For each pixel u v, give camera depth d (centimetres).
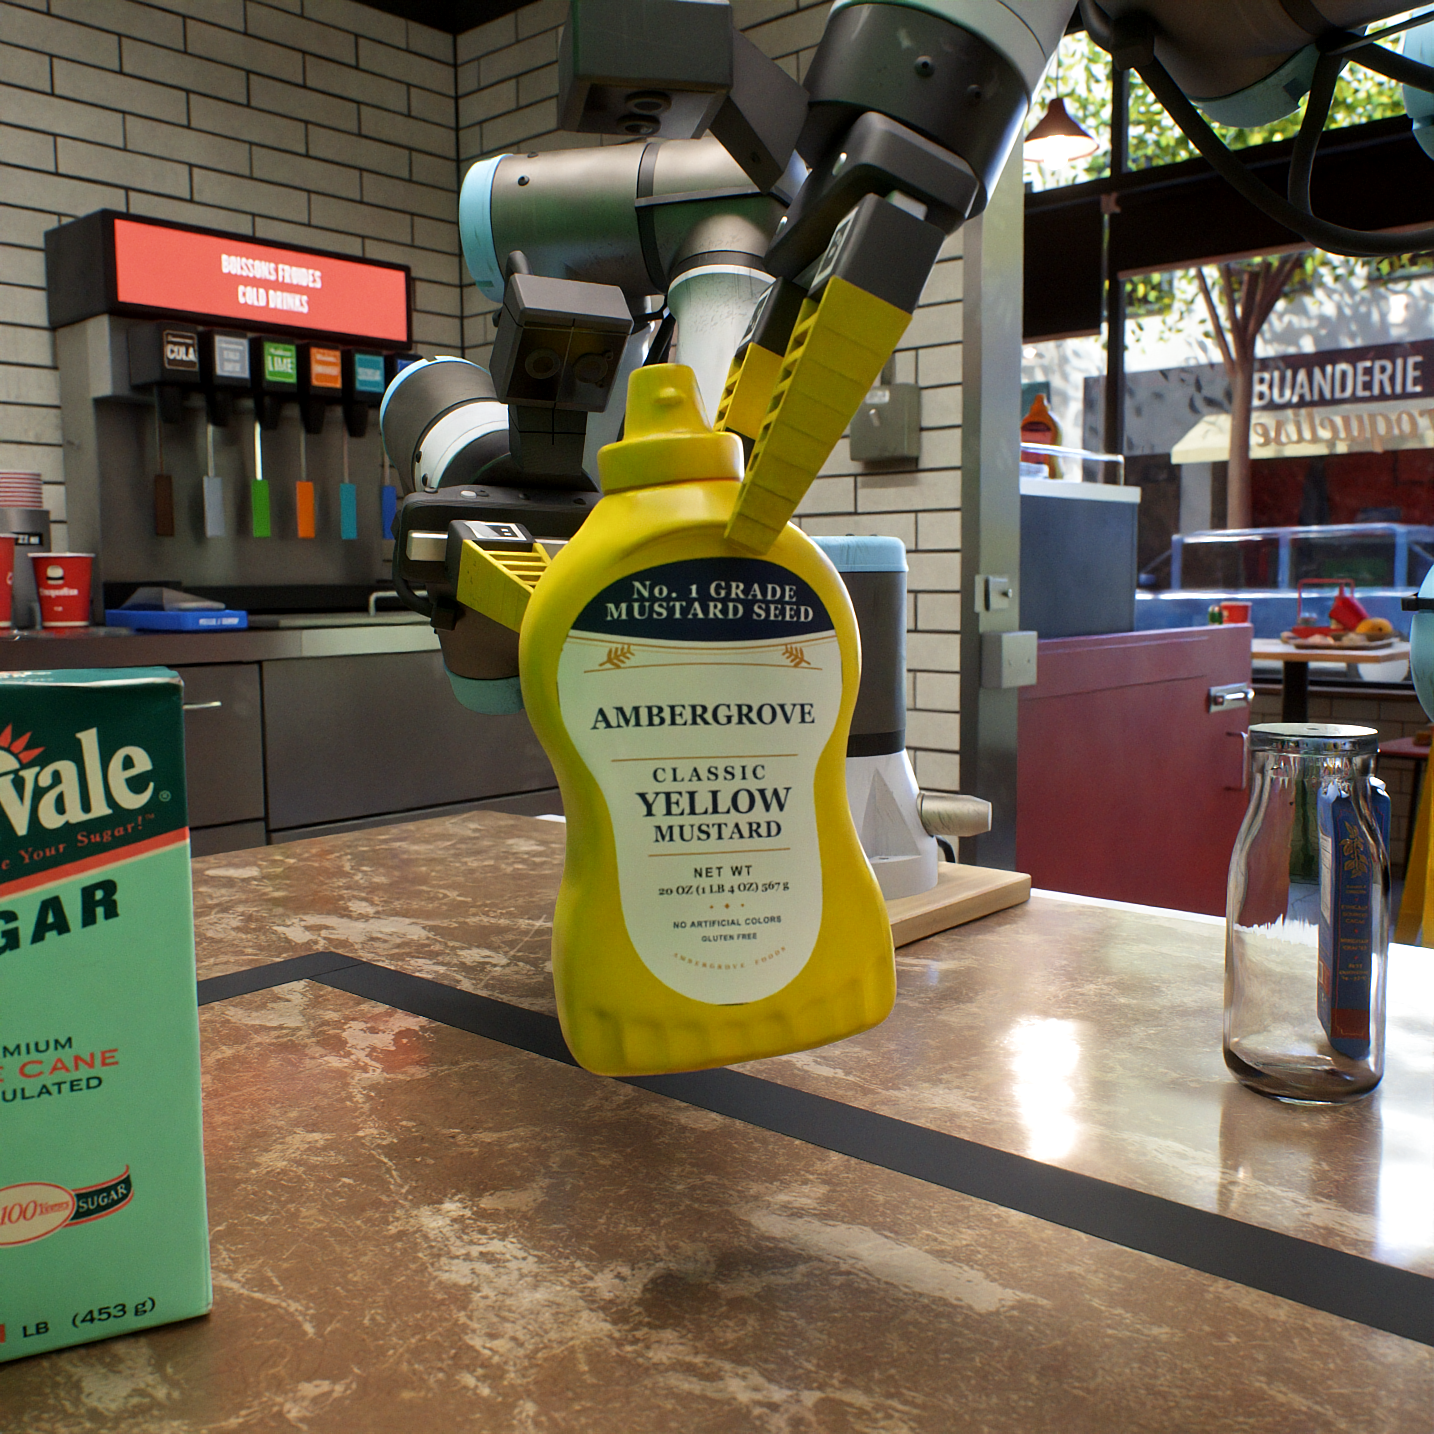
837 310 34.3
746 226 68.6
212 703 189.5
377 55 287.0
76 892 36.0
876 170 34.4
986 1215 44.3
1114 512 273.6
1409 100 58.2
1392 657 403.4
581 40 36.0
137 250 227.1
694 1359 36.3
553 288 50.2
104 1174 36.6
